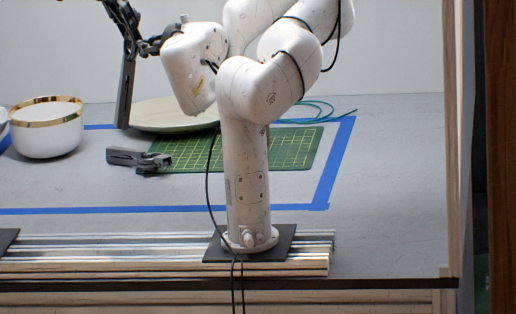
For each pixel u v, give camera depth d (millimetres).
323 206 3559
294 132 4036
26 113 4117
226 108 3207
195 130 4060
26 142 3973
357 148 3895
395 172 3719
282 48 3163
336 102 4244
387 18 4226
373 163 3788
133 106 4243
